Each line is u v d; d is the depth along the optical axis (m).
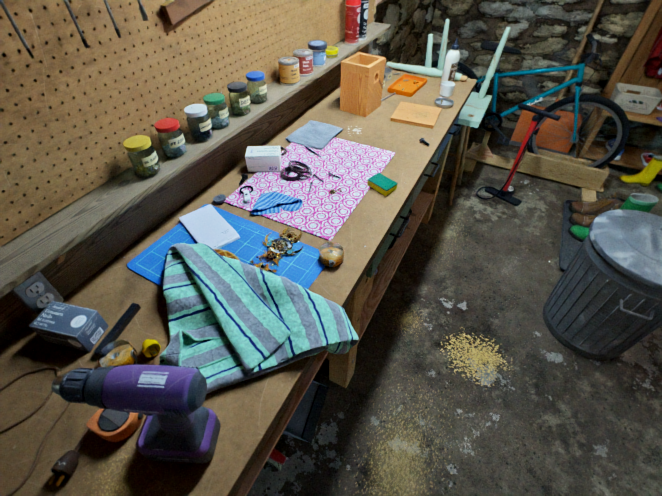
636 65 2.623
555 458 1.403
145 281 0.884
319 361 1.098
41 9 0.624
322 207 1.082
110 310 0.823
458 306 1.919
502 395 1.581
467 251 2.211
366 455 1.413
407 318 1.866
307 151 1.312
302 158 1.278
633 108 2.534
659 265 1.318
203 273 0.813
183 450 0.557
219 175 1.203
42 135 0.692
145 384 0.448
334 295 0.853
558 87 2.378
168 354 0.706
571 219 2.366
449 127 1.484
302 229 1.012
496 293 1.981
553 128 2.931
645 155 2.756
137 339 0.770
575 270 1.598
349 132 1.424
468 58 3.176
